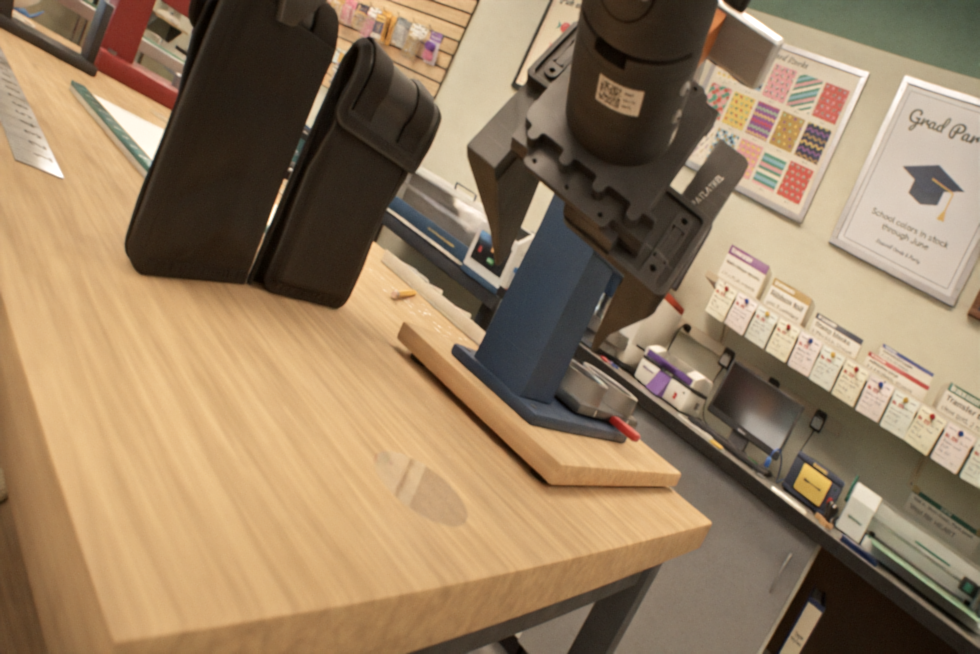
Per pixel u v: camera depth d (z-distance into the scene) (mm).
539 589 330
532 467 437
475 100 3221
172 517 180
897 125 2041
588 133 275
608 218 275
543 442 444
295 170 422
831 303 2096
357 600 203
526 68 3048
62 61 772
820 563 1976
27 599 773
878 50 2118
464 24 3332
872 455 1947
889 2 2119
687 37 222
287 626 178
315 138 428
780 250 2228
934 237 1926
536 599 333
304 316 448
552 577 337
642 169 279
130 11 916
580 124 276
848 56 2178
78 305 253
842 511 1787
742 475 1589
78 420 190
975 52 1940
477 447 426
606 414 602
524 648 1900
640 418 1809
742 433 1887
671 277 278
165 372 253
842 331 1895
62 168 396
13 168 341
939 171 1945
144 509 175
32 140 403
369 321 555
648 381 2024
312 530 222
